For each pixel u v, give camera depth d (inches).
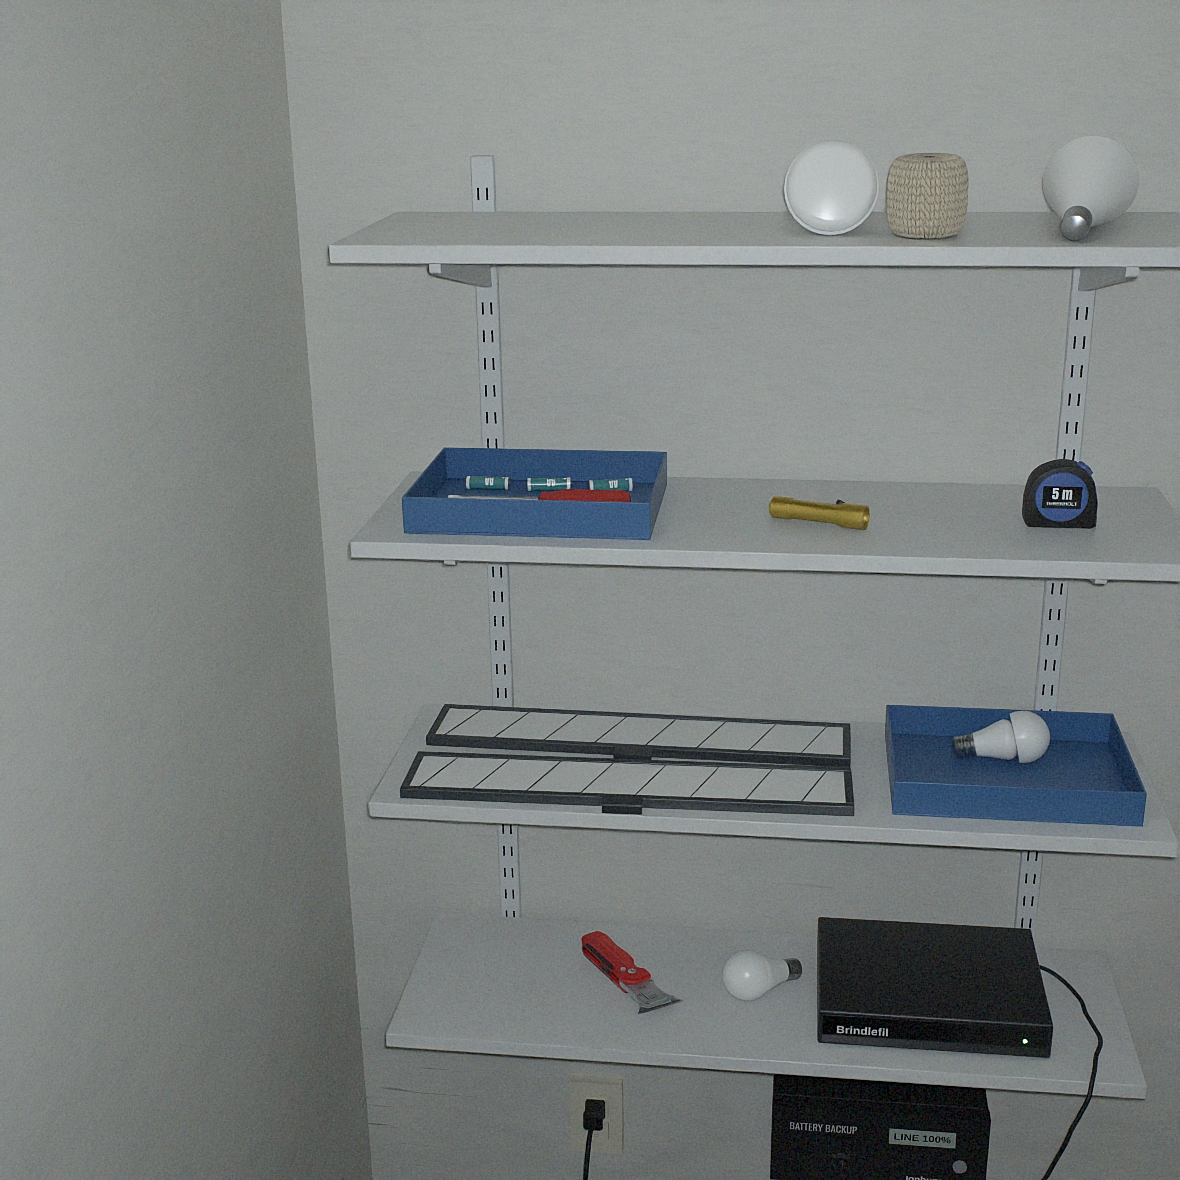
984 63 65.15
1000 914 78.54
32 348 47.07
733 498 69.06
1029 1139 82.86
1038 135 65.83
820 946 75.16
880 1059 70.15
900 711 73.28
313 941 76.97
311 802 75.97
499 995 75.18
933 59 65.36
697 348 70.81
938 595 73.28
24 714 47.28
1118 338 68.23
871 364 70.02
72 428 49.82
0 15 44.60
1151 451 69.71
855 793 68.46
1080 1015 72.95
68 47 48.74
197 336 59.88
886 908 79.27
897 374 70.02
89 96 50.27
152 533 56.26
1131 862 76.63
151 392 55.80
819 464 71.90
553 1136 86.88
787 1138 81.77
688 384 71.43
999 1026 69.36
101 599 52.29
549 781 69.13
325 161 70.14
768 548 62.62
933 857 77.95
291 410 71.19
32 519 47.40
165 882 58.41
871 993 71.51
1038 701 73.92
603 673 76.90
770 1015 73.35
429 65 68.12
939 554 61.61
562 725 74.39
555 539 64.11
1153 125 65.11
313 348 73.18
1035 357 68.97
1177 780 74.86
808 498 68.89
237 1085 66.81
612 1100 84.68
